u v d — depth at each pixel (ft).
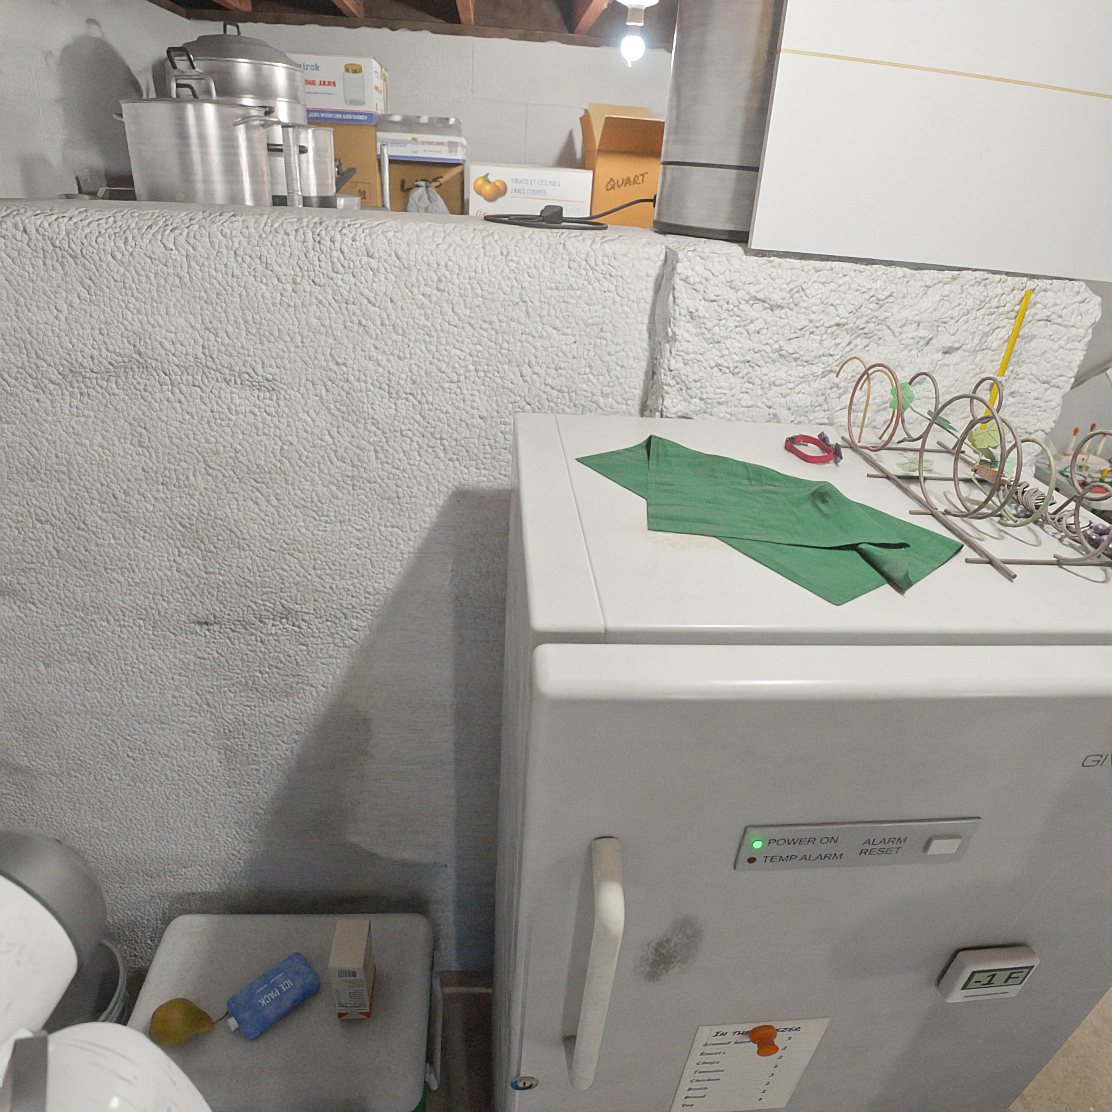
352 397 3.450
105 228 3.031
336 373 3.389
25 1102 0.960
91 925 1.243
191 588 3.893
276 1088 3.918
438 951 5.682
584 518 2.239
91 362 3.265
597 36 8.223
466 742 4.597
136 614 3.948
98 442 3.453
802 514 2.356
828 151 2.879
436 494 3.732
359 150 7.194
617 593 1.857
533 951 1.968
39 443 3.430
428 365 3.392
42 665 4.084
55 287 3.094
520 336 3.365
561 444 2.832
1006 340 3.303
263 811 4.769
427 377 3.424
